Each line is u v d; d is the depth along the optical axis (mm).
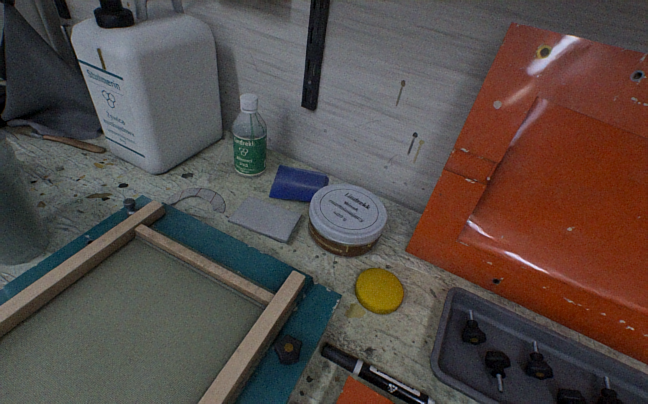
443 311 430
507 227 466
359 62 525
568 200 421
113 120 552
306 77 572
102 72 493
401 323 440
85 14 777
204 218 537
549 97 375
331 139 634
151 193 564
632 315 422
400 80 509
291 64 586
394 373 391
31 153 603
